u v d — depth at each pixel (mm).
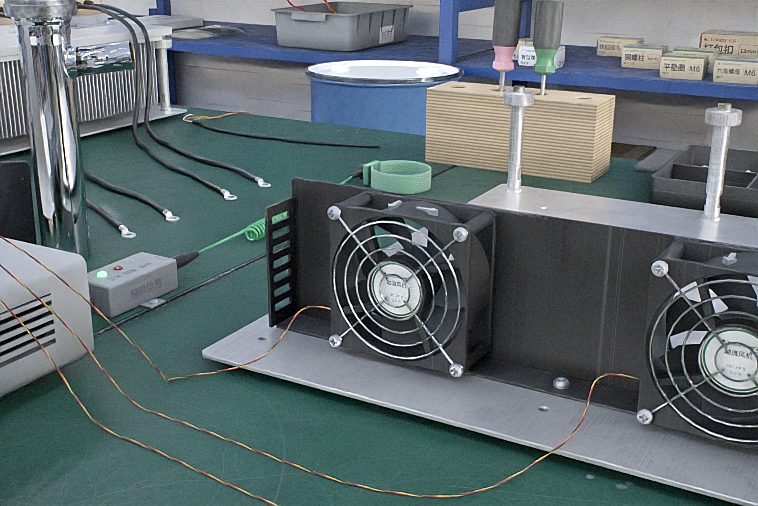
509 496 477
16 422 545
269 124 1343
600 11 3040
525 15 3069
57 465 502
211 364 616
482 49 2950
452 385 568
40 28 731
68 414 554
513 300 580
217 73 3850
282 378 581
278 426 541
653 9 2960
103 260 803
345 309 597
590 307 556
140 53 1313
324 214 631
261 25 3584
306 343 623
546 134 1059
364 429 538
